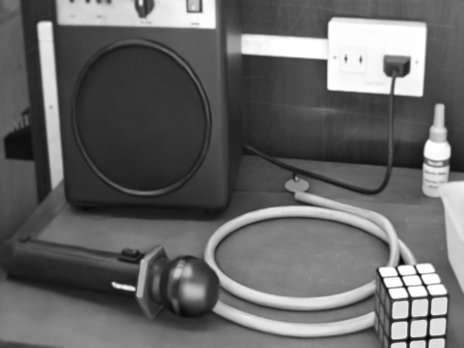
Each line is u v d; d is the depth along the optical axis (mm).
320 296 1032
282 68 1333
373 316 979
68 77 1129
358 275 1068
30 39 1390
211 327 983
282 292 1039
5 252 1051
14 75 2447
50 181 1461
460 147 1323
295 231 1155
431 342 930
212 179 1157
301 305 1003
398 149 1341
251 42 1317
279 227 1163
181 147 1143
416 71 1265
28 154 2029
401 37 1254
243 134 1377
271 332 970
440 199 1225
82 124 1146
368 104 1328
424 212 1195
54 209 1204
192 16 1090
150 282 980
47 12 1371
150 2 1075
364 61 1269
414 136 1330
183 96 1122
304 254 1108
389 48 1257
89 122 1143
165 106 1126
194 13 1089
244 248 1120
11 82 2433
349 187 1245
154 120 1132
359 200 1223
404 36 1252
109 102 1130
